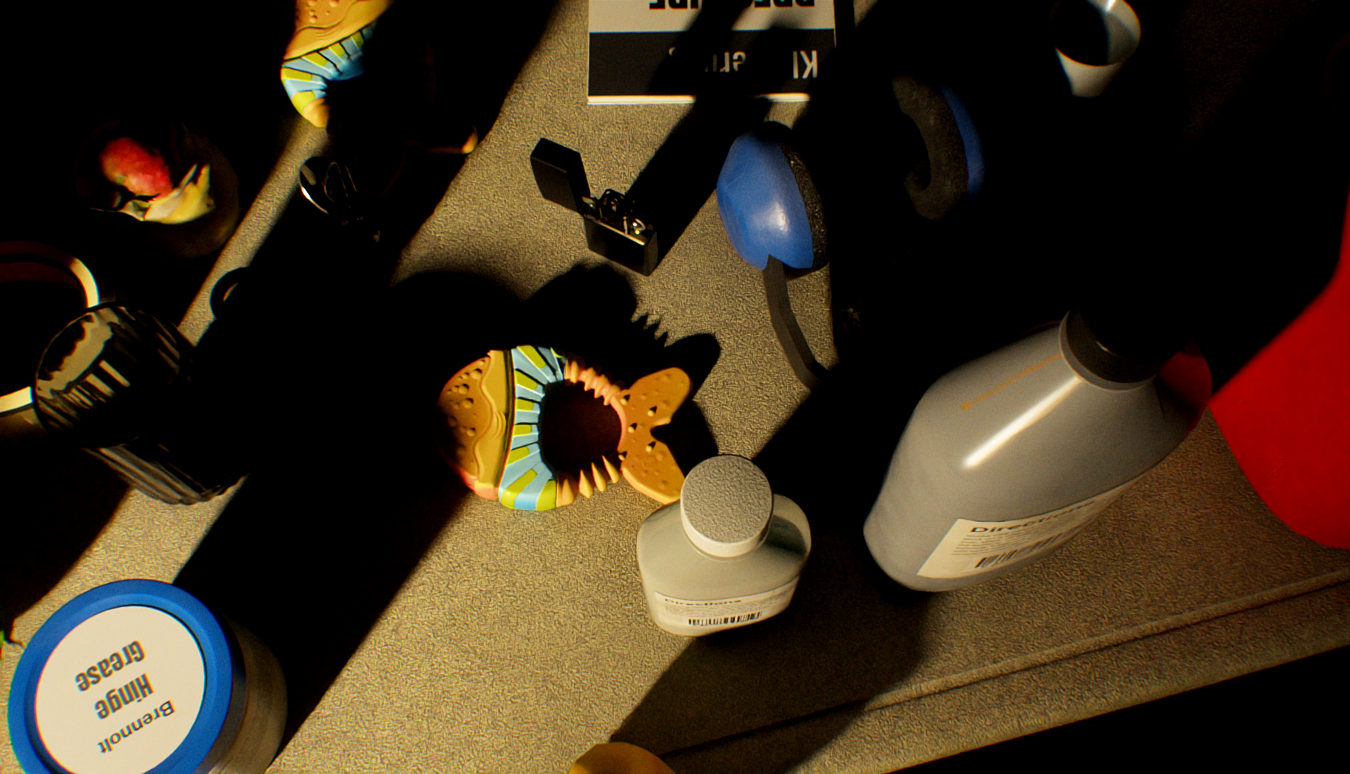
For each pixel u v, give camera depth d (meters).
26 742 0.476
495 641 0.563
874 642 0.561
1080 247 0.632
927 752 0.548
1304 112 0.470
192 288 0.631
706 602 0.487
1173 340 0.365
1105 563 0.573
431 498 0.588
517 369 0.587
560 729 0.549
